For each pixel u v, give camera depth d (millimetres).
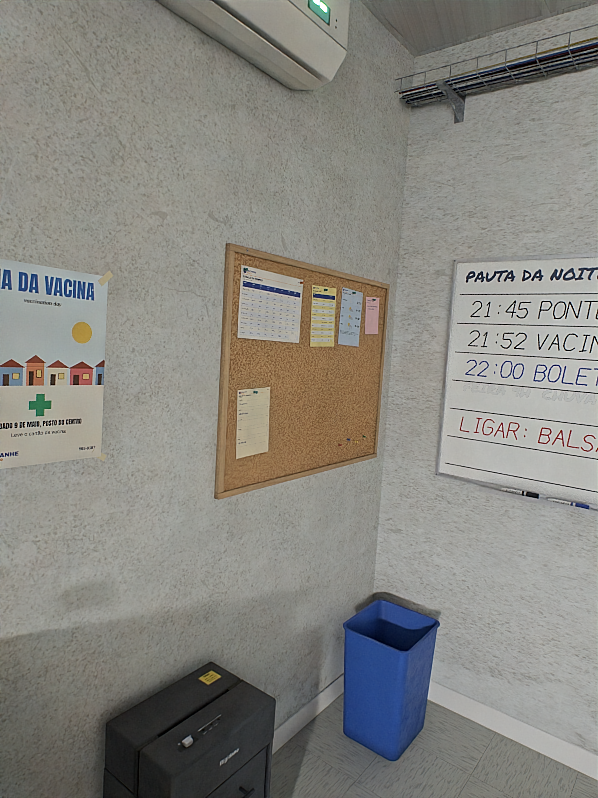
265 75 1570
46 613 1208
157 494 1421
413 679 1978
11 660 1155
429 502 2292
